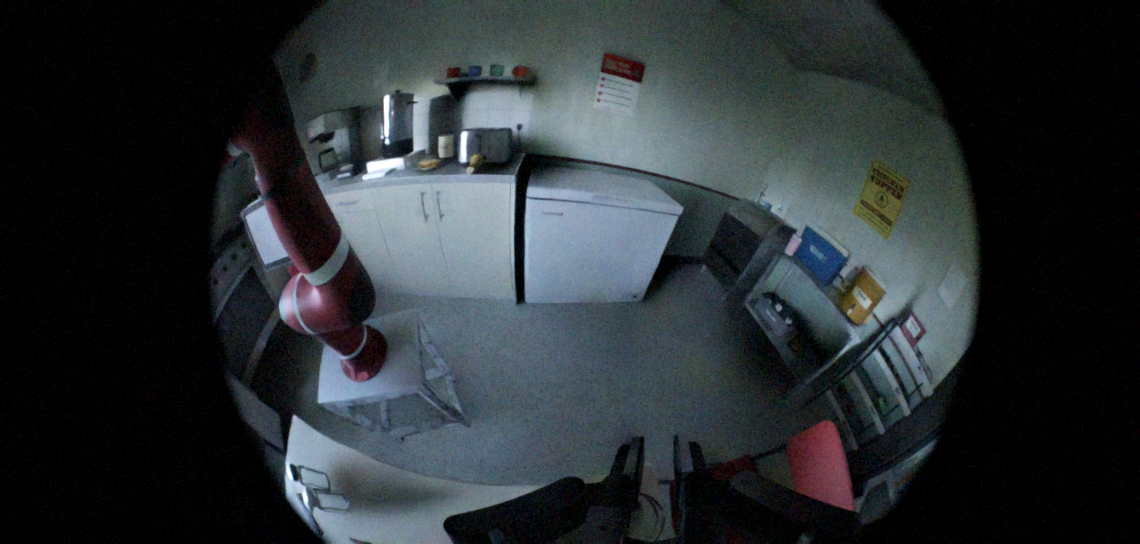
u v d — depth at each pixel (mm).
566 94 1157
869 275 612
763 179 1852
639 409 1021
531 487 224
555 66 1015
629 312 1619
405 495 122
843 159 898
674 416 999
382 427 443
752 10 569
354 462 107
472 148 914
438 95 917
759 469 663
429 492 151
